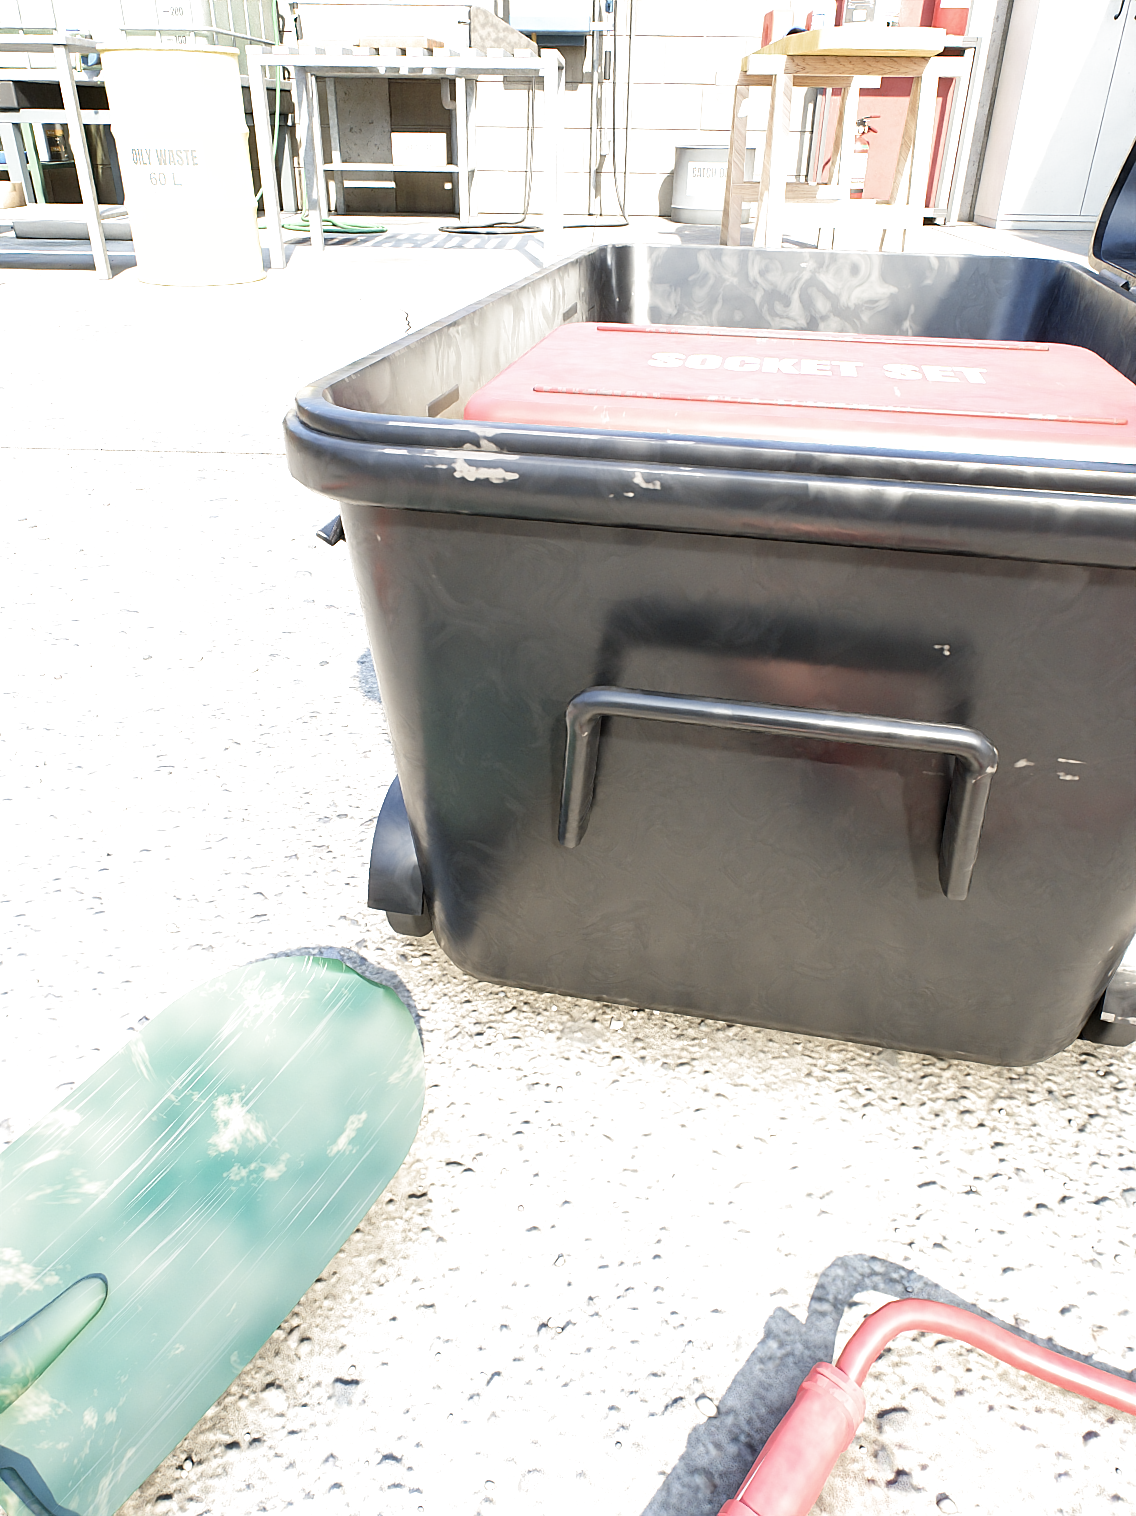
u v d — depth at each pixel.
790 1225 0.486
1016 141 5.102
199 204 3.051
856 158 5.310
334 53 3.222
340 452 0.406
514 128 5.511
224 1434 0.406
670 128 5.479
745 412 0.427
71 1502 0.375
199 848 0.731
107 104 5.201
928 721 0.394
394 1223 0.485
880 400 0.449
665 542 0.412
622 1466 0.398
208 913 0.672
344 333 2.490
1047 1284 0.463
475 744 0.490
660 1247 0.476
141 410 1.815
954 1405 0.419
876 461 0.369
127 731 0.869
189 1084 0.516
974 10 5.174
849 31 2.641
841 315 0.994
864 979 0.523
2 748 0.843
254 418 1.777
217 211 3.082
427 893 0.577
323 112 5.503
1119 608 0.389
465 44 4.821
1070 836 0.450
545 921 0.547
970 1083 0.560
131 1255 0.455
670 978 0.552
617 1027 0.589
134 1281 0.445
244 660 0.985
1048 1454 0.404
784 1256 0.473
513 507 0.400
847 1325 0.446
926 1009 0.525
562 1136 0.527
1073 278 0.867
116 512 1.347
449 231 4.739
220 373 2.085
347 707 0.909
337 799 0.786
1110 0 4.808
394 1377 0.425
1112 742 0.421
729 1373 0.428
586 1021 0.595
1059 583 0.389
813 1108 0.544
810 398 0.450
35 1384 0.412
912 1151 0.522
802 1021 0.549
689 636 0.434
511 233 4.720
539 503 0.397
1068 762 0.430
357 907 0.679
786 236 4.800
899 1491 0.392
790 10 3.834
